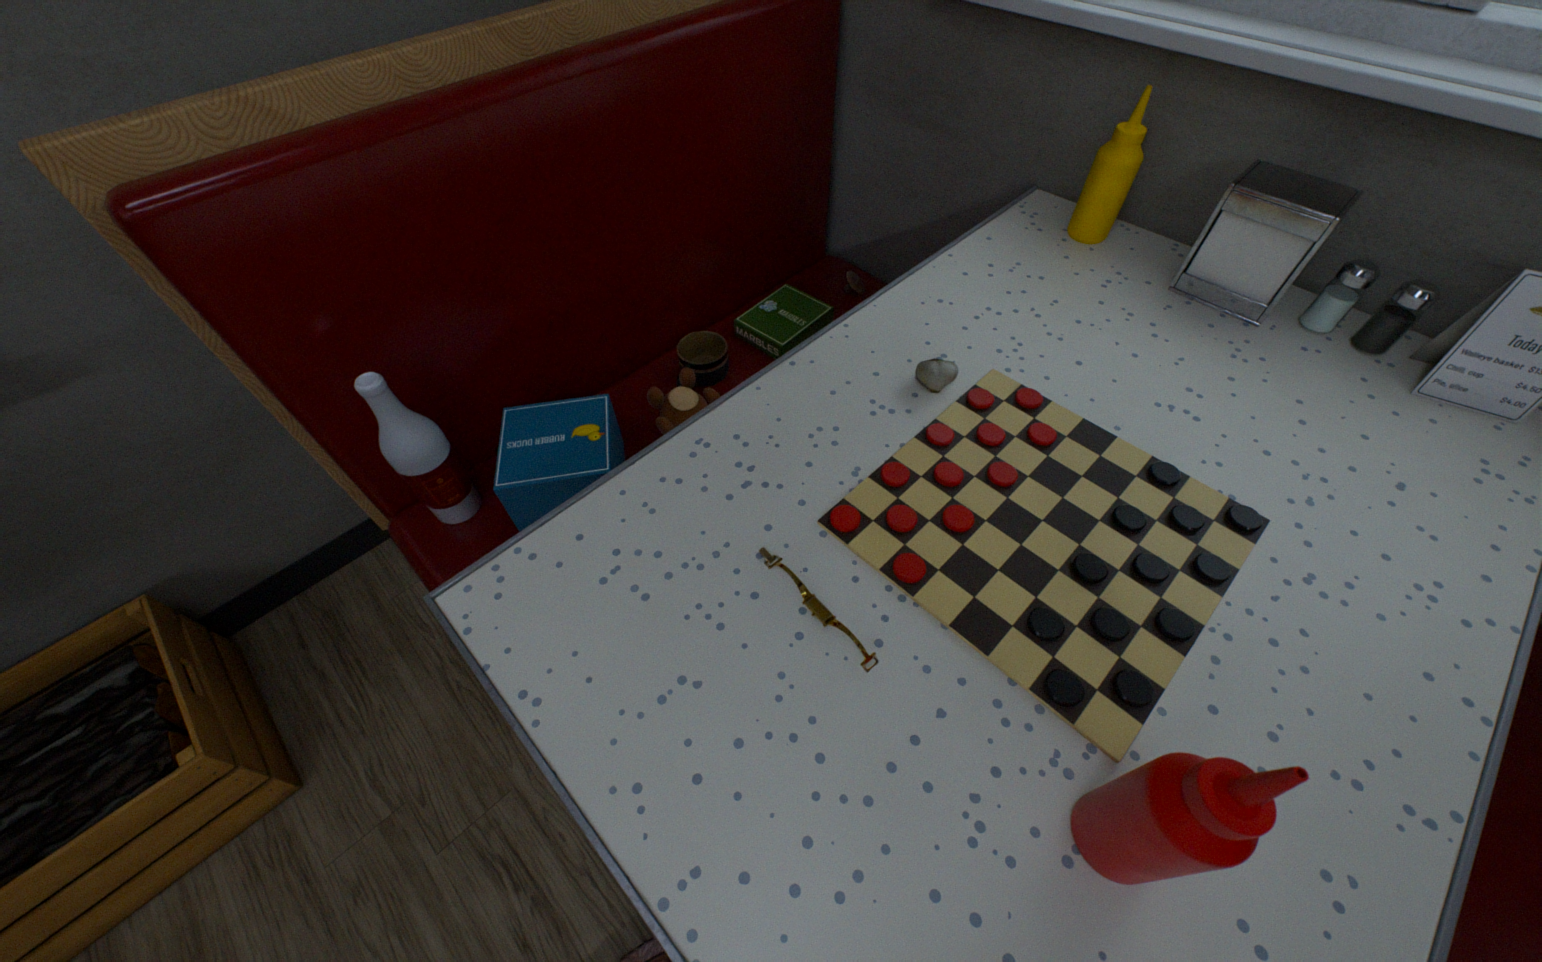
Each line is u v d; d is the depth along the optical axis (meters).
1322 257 0.819
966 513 0.606
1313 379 0.733
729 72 0.987
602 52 0.836
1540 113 0.609
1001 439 0.665
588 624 0.553
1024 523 0.605
